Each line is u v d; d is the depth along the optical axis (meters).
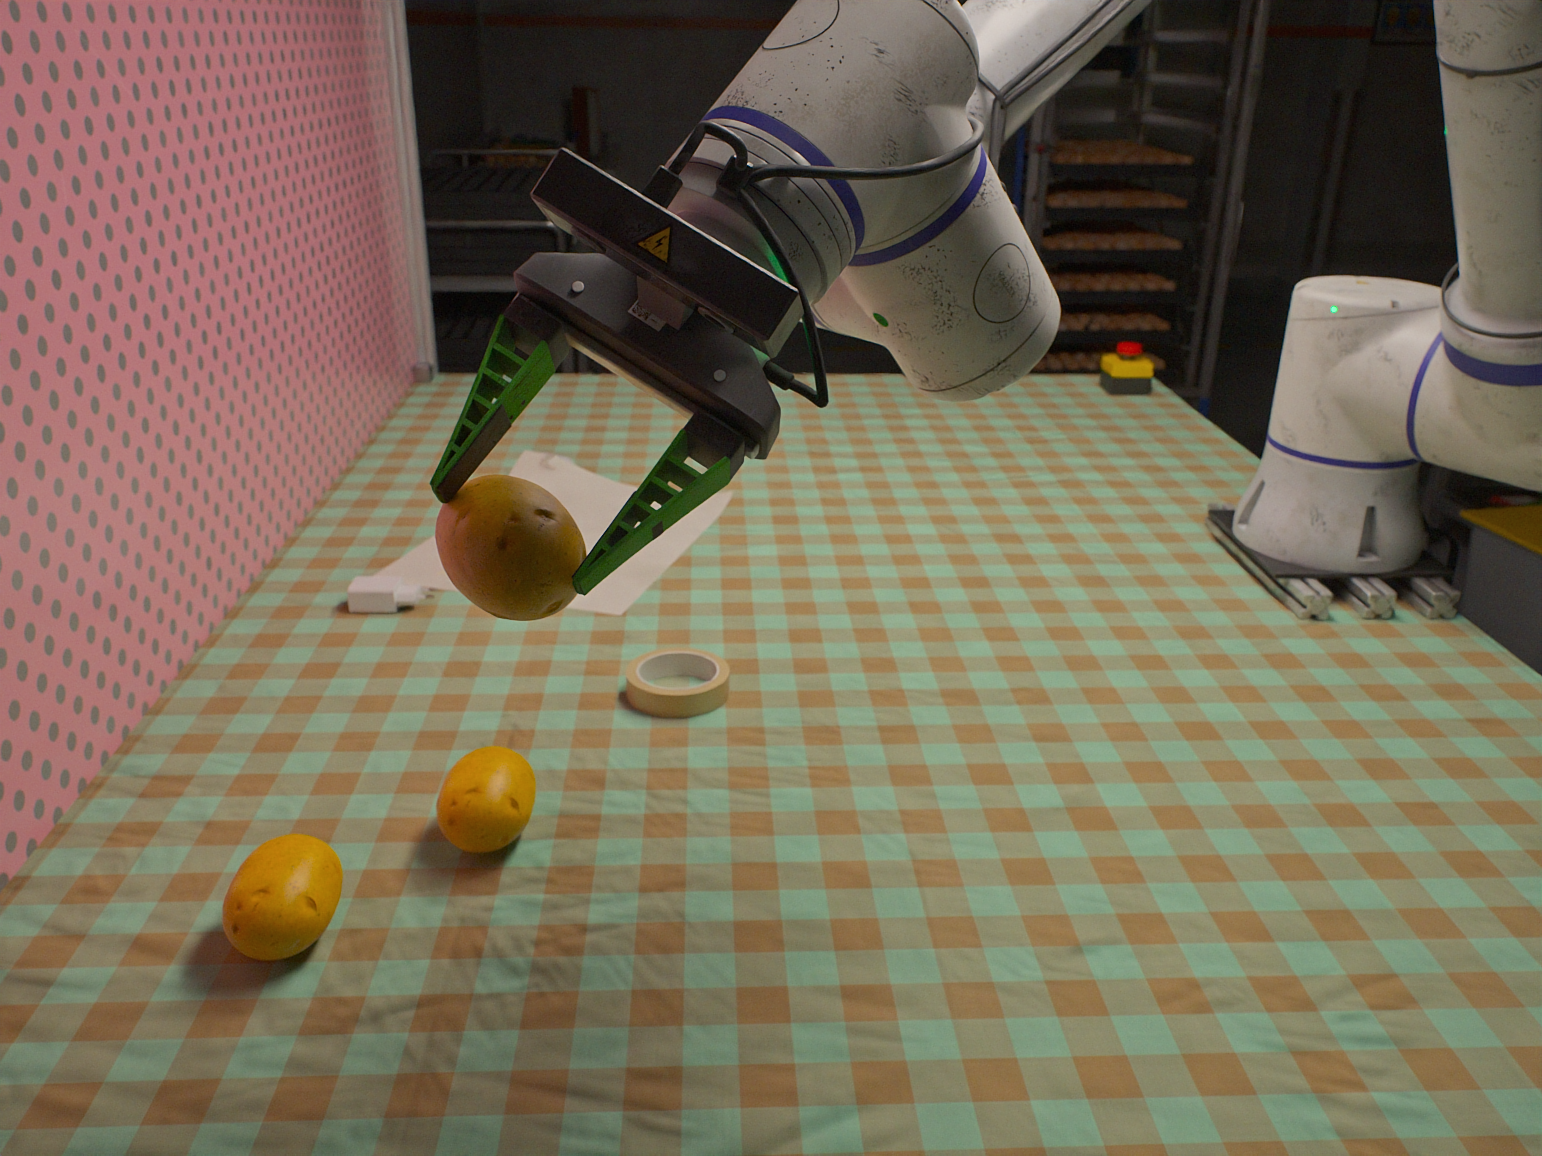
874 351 6.425
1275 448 1.414
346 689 1.180
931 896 0.909
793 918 0.885
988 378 0.732
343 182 1.771
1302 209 7.537
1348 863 0.953
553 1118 0.720
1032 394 2.177
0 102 0.908
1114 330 4.353
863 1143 0.707
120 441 1.089
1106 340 4.355
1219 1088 0.748
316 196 1.647
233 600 1.346
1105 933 0.875
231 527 1.342
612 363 0.607
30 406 0.944
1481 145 1.028
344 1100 0.730
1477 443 1.232
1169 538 1.563
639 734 1.112
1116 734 1.123
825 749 1.093
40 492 0.958
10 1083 0.740
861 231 0.627
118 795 1.014
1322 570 1.380
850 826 0.988
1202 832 0.987
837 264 0.622
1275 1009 0.809
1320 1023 0.798
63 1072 0.748
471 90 6.639
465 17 6.475
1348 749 1.105
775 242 0.580
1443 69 1.021
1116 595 1.402
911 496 1.691
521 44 6.997
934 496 1.692
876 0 0.615
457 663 1.231
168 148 1.192
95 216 1.048
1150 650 1.278
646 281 0.577
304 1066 0.754
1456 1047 0.781
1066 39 0.833
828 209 0.600
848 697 1.179
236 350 1.360
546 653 1.253
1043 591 1.409
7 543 0.912
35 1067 0.751
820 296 0.640
